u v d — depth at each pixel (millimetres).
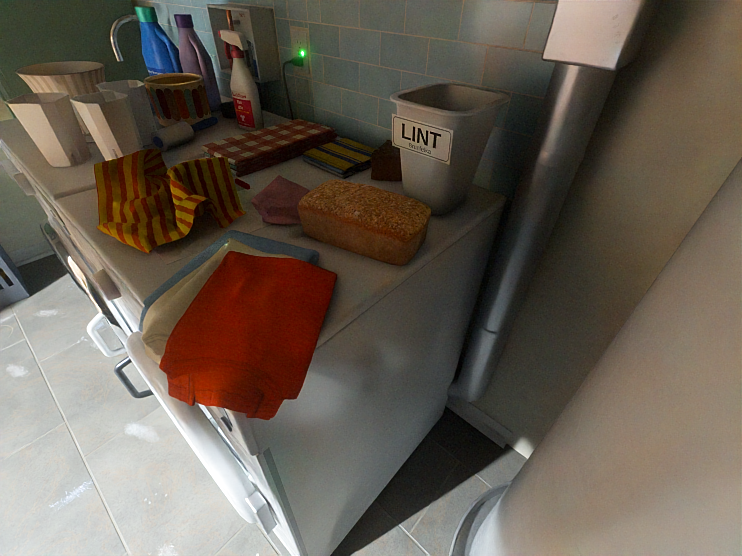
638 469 369
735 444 273
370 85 1007
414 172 684
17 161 942
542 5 663
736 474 274
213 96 1212
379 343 631
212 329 453
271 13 1121
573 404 559
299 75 1180
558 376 1044
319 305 495
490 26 736
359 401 684
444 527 1146
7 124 1081
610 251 786
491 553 800
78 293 1930
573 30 549
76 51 1599
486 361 1067
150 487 1212
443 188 673
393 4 852
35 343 1665
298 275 521
